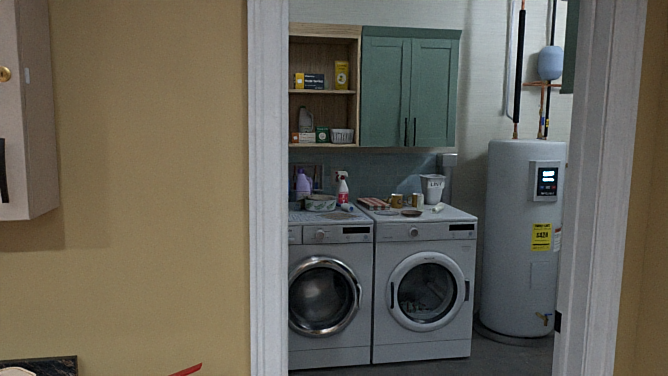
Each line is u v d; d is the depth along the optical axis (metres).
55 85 1.203
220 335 1.357
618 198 1.499
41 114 1.133
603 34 1.465
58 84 1.204
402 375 3.236
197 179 1.291
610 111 1.461
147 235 1.288
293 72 3.738
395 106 3.592
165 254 1.302
